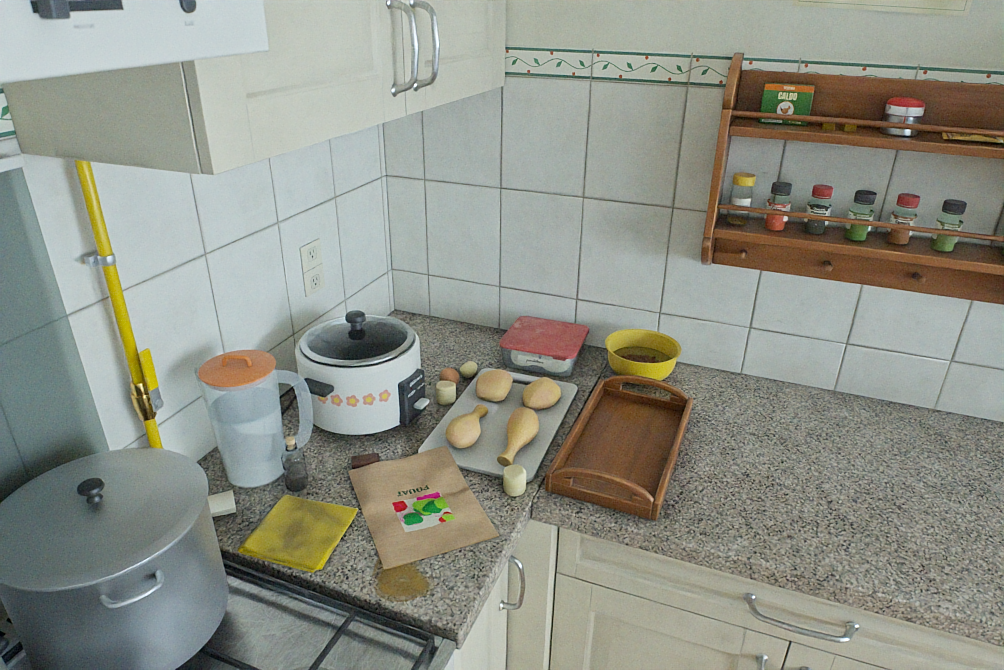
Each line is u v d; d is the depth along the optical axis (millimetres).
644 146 1473
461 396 1483
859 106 1275
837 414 1449
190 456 1271
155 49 548
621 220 1561
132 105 777
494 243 1706
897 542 1110
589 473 1164
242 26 630
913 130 1204
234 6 616
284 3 833
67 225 961
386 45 1056
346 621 939
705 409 1462
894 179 1321
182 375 1217
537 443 1332
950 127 1154
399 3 1032
